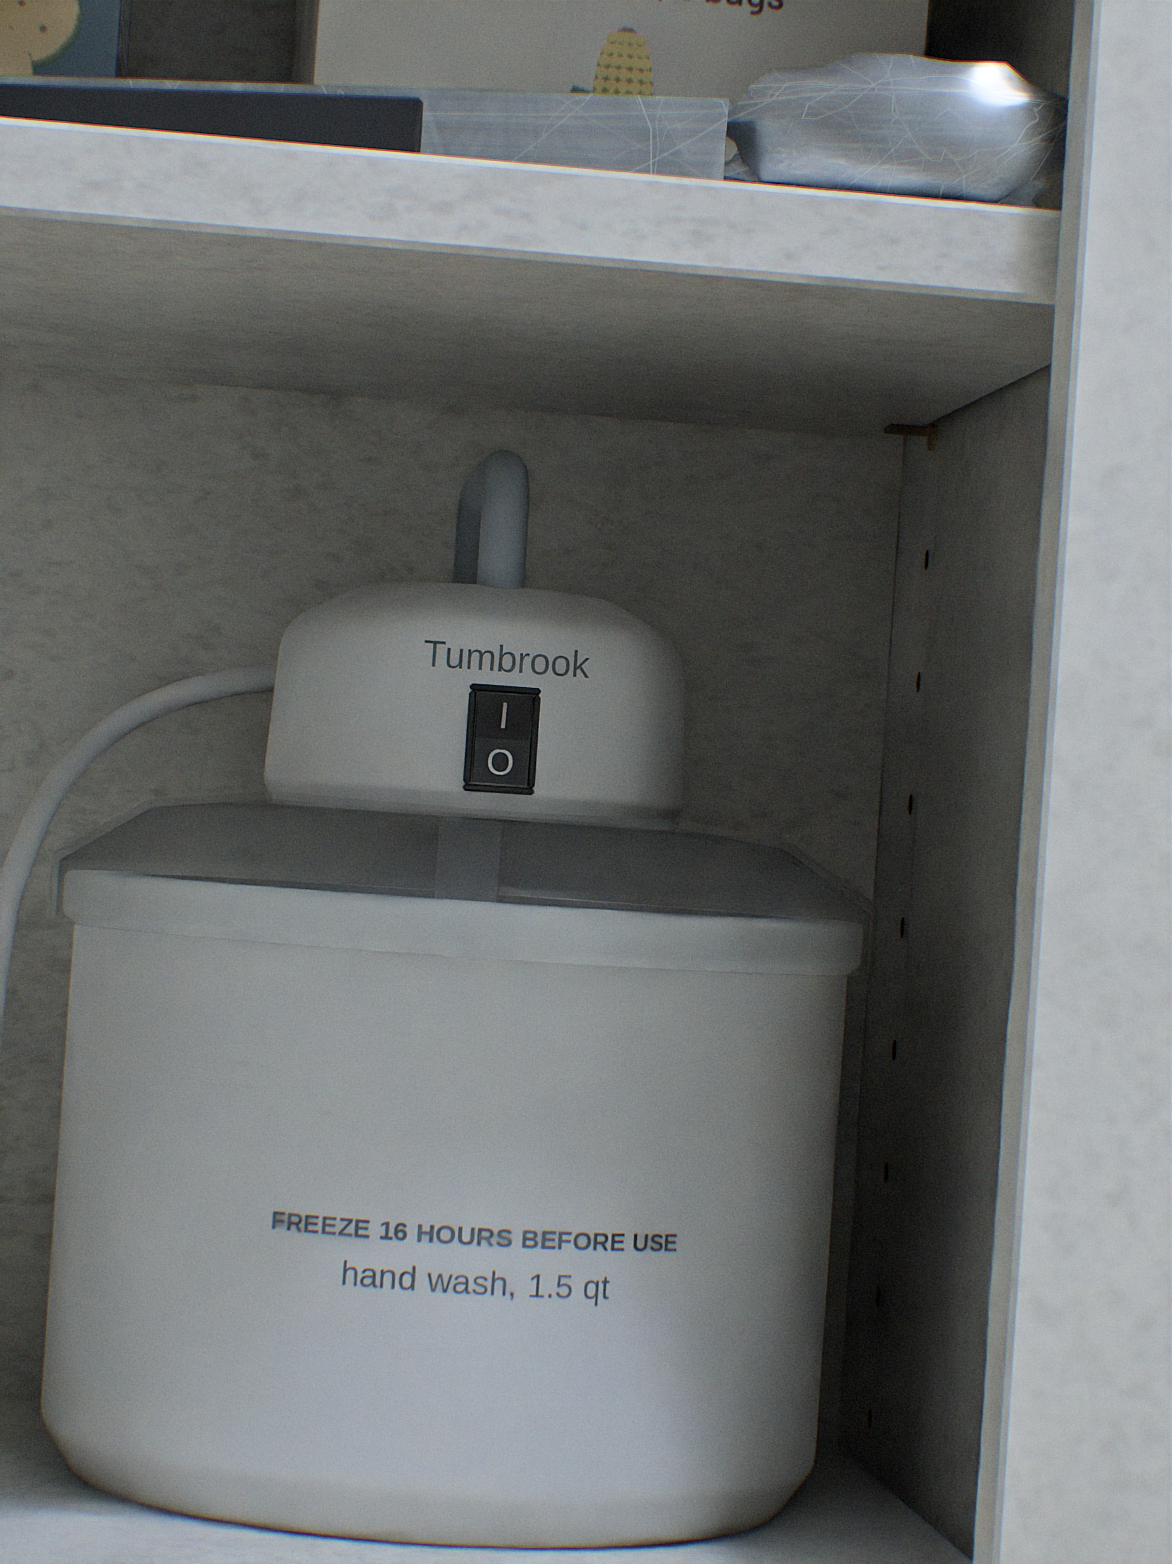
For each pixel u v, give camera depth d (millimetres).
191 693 964
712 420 1053
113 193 778
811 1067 906
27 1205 1046
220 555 1054
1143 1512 776
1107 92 778
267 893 862
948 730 994
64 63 930
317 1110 858
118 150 778
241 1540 851
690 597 1069
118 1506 883
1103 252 778
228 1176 866
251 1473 860
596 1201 861
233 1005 867
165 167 779
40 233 798
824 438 1073
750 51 933
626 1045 864
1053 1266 774
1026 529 923
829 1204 929
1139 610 778
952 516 1007
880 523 1075
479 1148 855
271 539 1055
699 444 1069
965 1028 950
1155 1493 776
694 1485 876
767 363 926
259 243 792
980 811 951
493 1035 855
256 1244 862
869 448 1075
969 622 978
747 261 793
